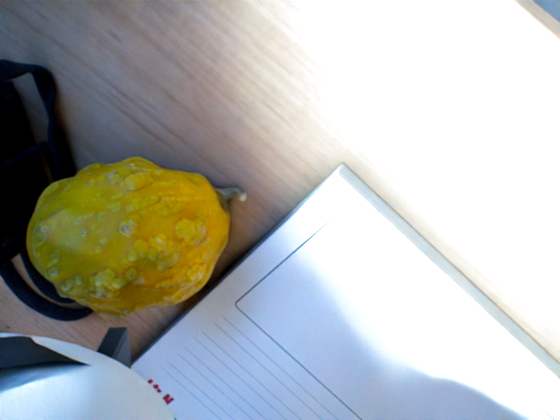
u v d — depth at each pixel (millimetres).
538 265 211
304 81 209
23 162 248
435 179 209
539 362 218
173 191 211
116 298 202
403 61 193
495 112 190
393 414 259
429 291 220
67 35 236
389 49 193
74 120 257
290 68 208
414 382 245
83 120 255
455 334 226
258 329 264
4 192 251
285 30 202
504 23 177
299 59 206
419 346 235
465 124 196
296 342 259
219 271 270
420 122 201
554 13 260
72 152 267
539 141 190
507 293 221
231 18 207
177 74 227
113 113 247
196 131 236
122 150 255
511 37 178
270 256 240
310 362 262
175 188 212
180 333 285
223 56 216
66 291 203
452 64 188
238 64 215
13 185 256
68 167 265
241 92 220
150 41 224
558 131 186
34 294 325
